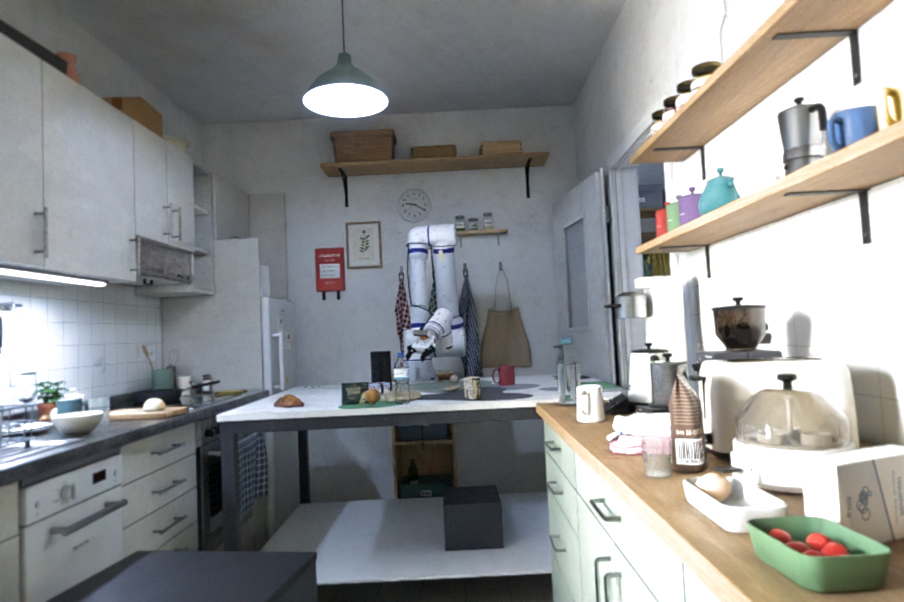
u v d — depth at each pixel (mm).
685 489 914
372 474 4110
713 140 2001
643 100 2698
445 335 3106
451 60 3432
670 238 1883
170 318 3496
